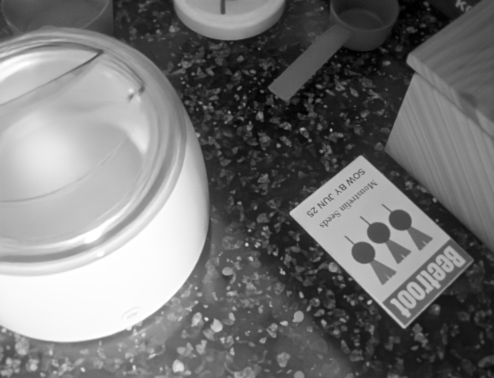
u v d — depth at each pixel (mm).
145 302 408
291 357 432
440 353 434
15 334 436
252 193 488
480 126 401
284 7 567
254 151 505
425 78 413
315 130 514
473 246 470
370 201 483
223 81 535
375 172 494
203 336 438
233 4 544
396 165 501
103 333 418
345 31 522
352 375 427
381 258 462
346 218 476
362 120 519
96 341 435
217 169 497
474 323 444
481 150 410
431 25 568
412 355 433
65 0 569
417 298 448
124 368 427
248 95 529
